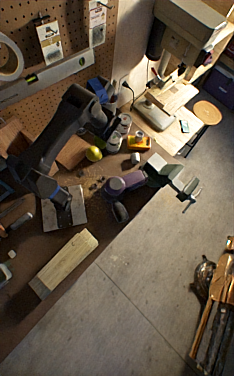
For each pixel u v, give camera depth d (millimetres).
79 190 851
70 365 1273
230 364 1432
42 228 770
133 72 1143
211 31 744
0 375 1191
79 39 647
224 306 1260
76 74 694
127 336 1389
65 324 1354
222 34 1203
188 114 1444
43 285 660
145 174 851
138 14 820
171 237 1751
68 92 405
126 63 1016
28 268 705
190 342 1444
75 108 399
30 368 1233
